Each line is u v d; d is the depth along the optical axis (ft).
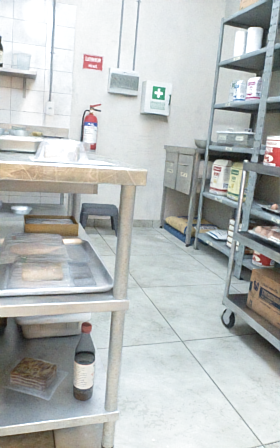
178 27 12.003
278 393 4.720
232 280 8.741
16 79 10.920
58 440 3.682
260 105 8.098
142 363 5.151
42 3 10.622
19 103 11.108
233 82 11.837
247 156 10.939
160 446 3.725
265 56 8.720
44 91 11.244
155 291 7.704
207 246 11.527
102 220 12.810
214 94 10.049
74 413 3.332
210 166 11.008
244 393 4.675
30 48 10.827
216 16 12.289
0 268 3.575
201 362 5.295
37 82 11.117
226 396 4.592
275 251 5.080
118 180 2.826
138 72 11.772
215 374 5.034
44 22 10.765
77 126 11.814
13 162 2.568
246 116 11.157
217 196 10.040
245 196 9.353
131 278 8.309
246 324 6.580
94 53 11.427
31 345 4.353
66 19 10.924
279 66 9.539
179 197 13.496
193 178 10.828
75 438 3.730
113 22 11.368
